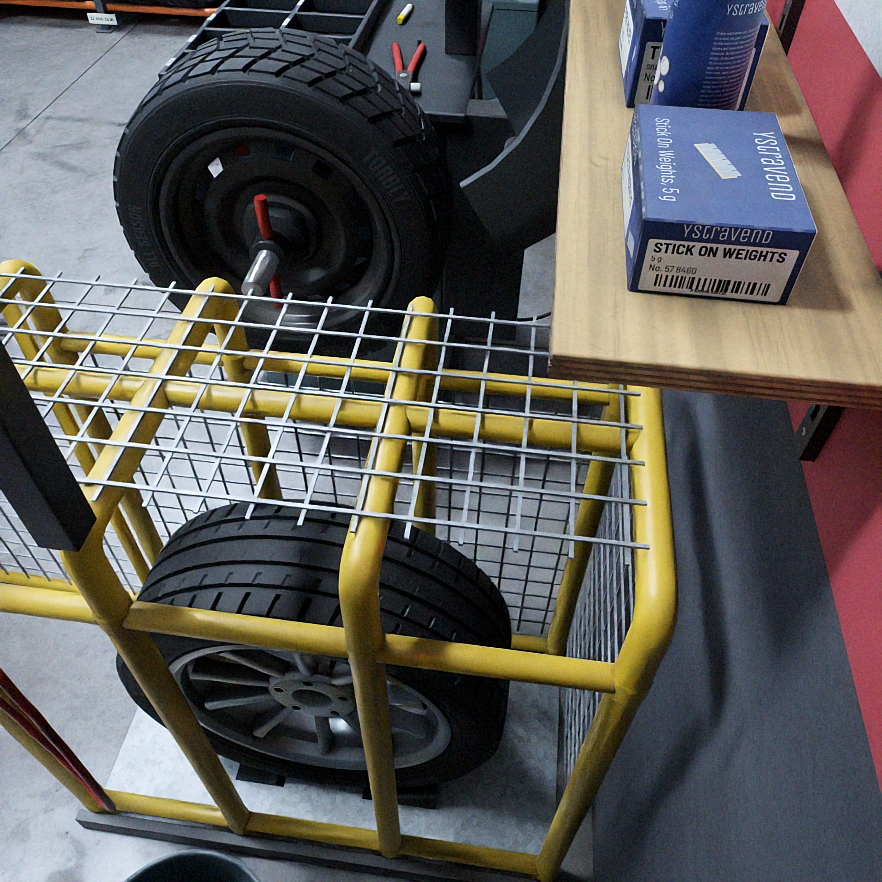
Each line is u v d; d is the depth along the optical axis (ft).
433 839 4.331
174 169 4.385
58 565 5.318
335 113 4.015
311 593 3.374
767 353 1.435
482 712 3.659
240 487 6.389
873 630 1.564
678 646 3.093
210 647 3.577
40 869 4.460
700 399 3.170
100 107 11.102
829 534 1.817
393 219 4.418
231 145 4.386
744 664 2.302
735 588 2.462
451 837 4.582
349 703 4.064
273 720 4.339
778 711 2.007
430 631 3.485
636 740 3.686
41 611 2.642
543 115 3.378
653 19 1.953
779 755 1.969
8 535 6.039
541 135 3.445
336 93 3.990
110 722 5.045
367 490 2.427
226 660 4.517
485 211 3.764
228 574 3.451
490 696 3.692
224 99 4.032
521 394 3.422
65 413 4.010
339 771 4.589
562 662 2.507
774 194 1.496
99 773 4.826
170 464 6.550
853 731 1.601
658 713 3.306
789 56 2.498
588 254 1.647
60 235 8.874
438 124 5.031
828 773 1.692
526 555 5.962
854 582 1.667
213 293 3.064
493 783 4.794
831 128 2.076
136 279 3.137
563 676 2.487
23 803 4.702
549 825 4.633
